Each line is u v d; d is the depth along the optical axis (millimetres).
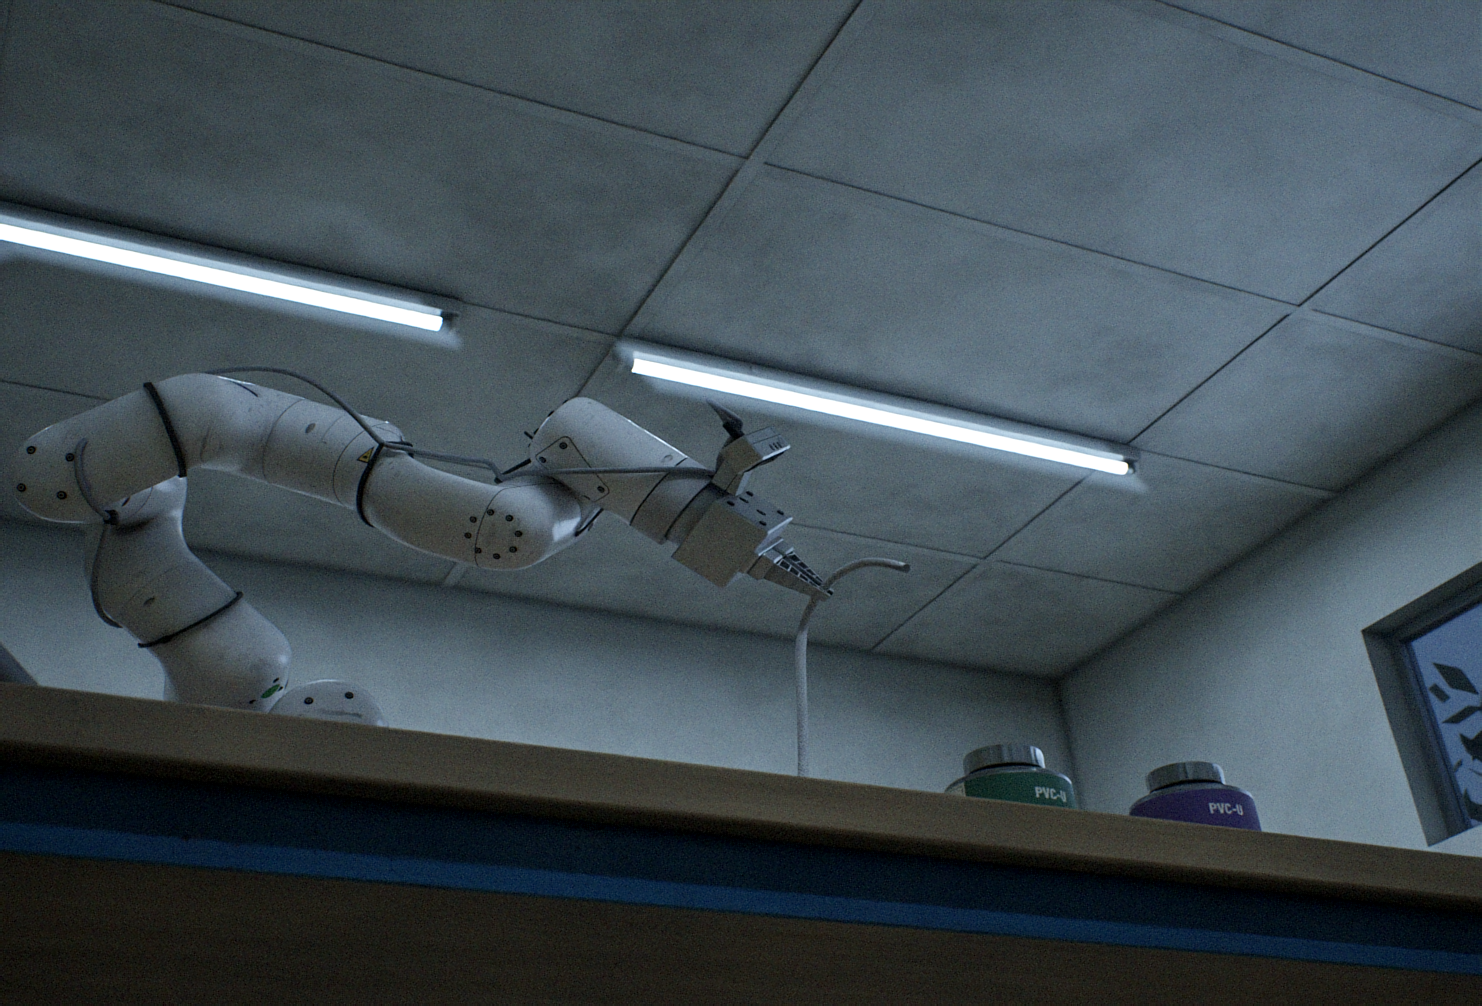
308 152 2972
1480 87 2977
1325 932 895
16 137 2905
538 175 3053
